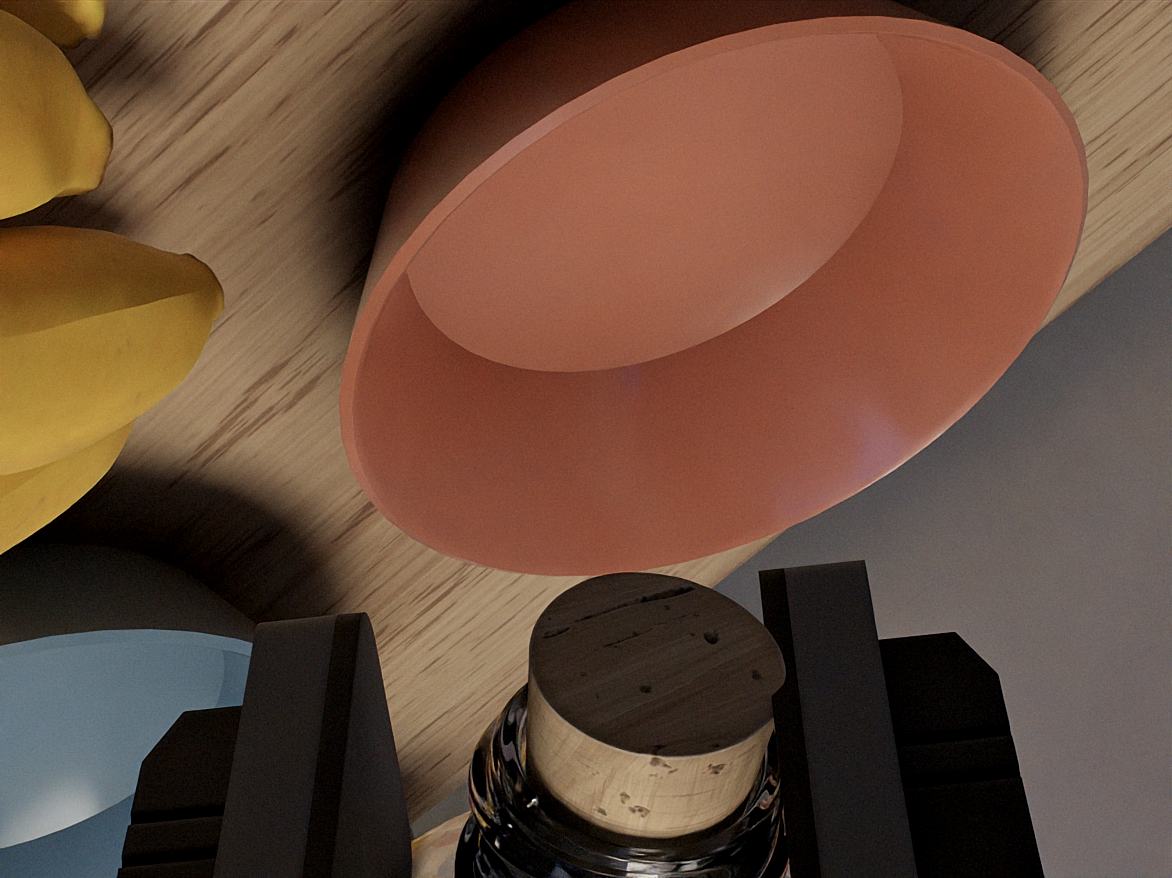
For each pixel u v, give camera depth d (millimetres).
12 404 392
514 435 537
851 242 545
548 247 517
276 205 494
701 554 549
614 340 544
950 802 164
